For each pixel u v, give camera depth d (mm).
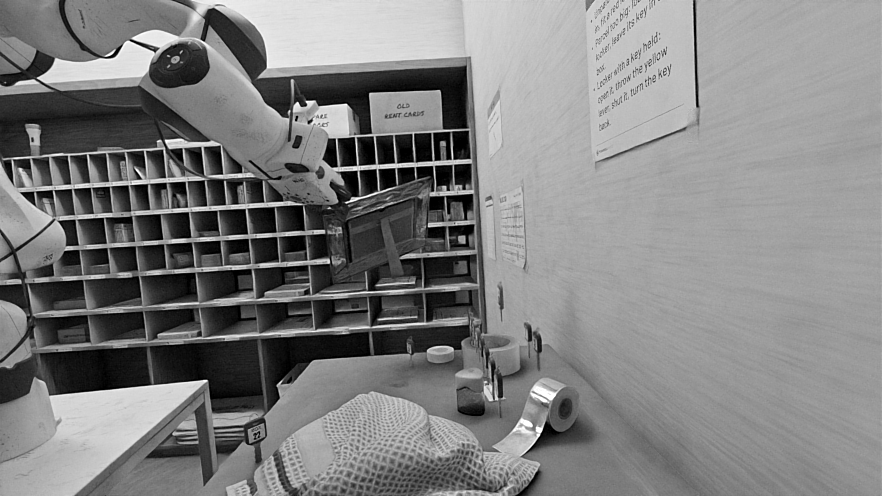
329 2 2241
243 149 501
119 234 2044
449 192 2044
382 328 2084
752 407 340
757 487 339
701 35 372
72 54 542
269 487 389
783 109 292
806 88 273
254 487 431
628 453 457
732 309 357
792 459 303
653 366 495
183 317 2377
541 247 966
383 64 1999
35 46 527
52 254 671
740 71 330
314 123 2042
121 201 2074
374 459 374
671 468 425
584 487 404
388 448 385
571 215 748
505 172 1344
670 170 435
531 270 1078
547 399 506
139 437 626
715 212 370
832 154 259
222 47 499
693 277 408
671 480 406
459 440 416
